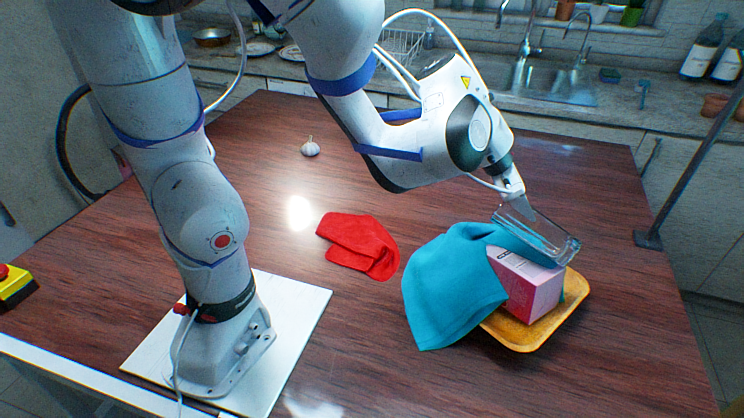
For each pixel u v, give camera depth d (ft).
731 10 5.387
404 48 6.729
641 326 2.748
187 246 1.688
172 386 2.326
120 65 1.384
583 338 2.669
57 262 3.156
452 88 1.782
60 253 3.233
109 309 2.812
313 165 4.293
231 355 2.351
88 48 1.349
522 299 2.520
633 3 5.816
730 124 4.666
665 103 5.110
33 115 6.262
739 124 4.669
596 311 2.842
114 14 1.306
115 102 1.469
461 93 1.800
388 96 5.734
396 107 5.732
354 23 1.339
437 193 3.922
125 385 2.397
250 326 2.415
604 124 4.979
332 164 4.313
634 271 3.145
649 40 5.873
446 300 2.637
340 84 1.572
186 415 2.265
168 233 1.749
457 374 2.462
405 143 1.835
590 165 4.351
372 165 1.965
